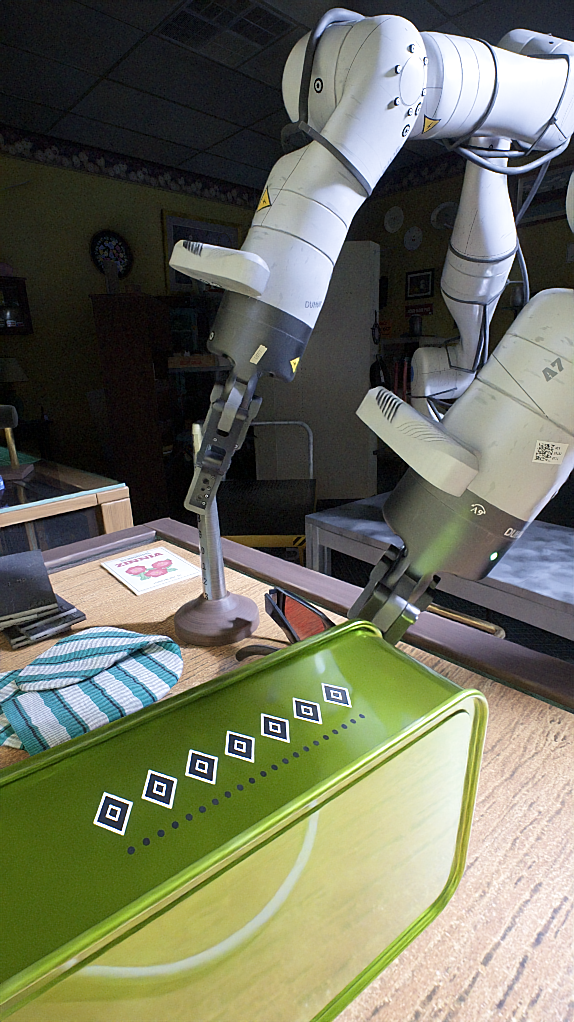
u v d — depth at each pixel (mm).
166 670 391
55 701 353
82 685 370
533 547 832
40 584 486
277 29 2792
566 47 474
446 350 858
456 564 270
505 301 4585
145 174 4559
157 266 4818
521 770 289
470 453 220
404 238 5107
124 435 3186
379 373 3389
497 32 2875
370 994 188
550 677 360
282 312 359
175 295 4998
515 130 469
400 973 194
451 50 369
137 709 348
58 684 364
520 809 264
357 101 317
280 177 345
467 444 254
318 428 3403
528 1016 179
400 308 5364
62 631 460
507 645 402
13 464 879
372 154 343
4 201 3831
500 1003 183
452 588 792
